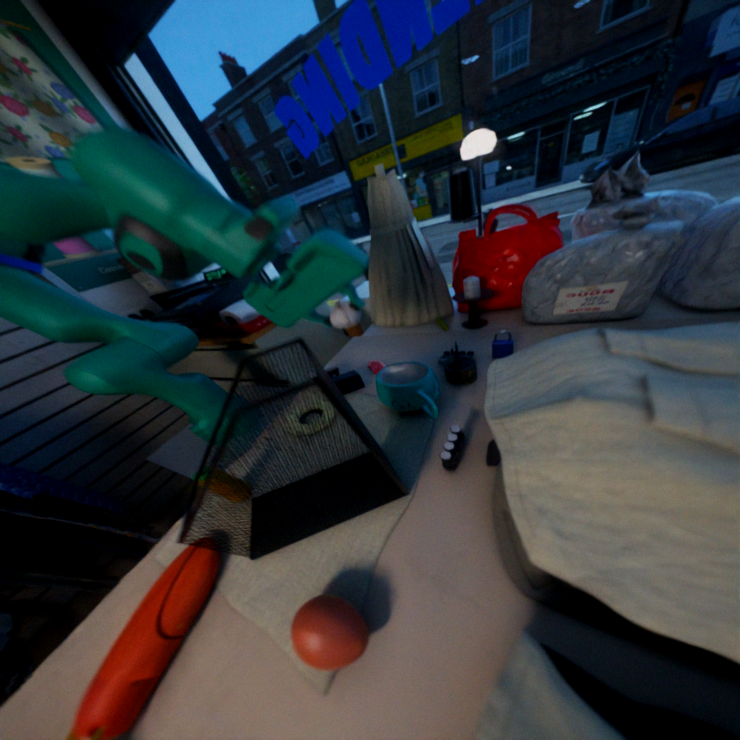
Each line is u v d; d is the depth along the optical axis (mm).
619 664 212
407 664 242
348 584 306
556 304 653
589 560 211
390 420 523
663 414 227
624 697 183
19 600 1004
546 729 151
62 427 1089
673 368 293
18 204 317
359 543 341
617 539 209
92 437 1170
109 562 1228
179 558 363
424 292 873
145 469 1347
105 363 459
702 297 571
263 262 304
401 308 909
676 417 223
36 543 789
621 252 535
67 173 997
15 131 890
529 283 649
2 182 305
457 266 828
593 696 186
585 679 196
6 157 875
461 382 552
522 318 786
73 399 1114
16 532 815
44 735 266
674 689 196
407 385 451
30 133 917
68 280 1007
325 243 274
